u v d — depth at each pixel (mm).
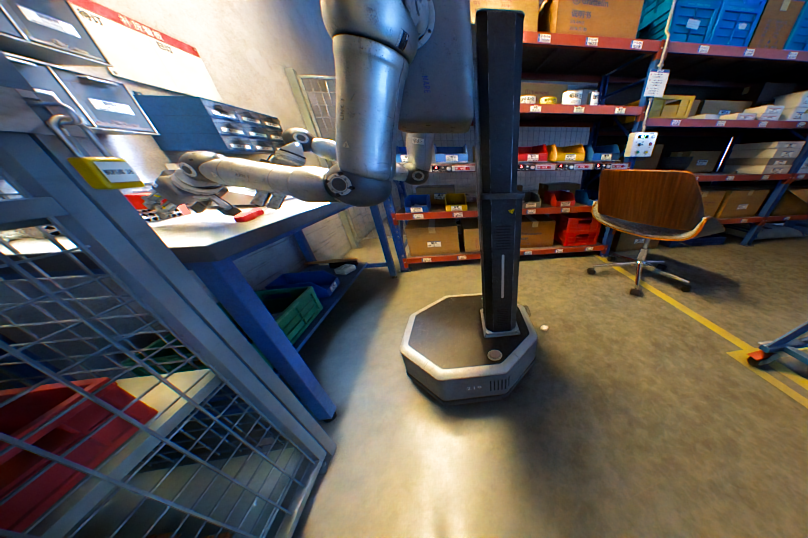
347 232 2266
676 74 1828
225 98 1145
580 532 540
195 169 414
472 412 801
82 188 274
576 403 828
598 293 1516
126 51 790
